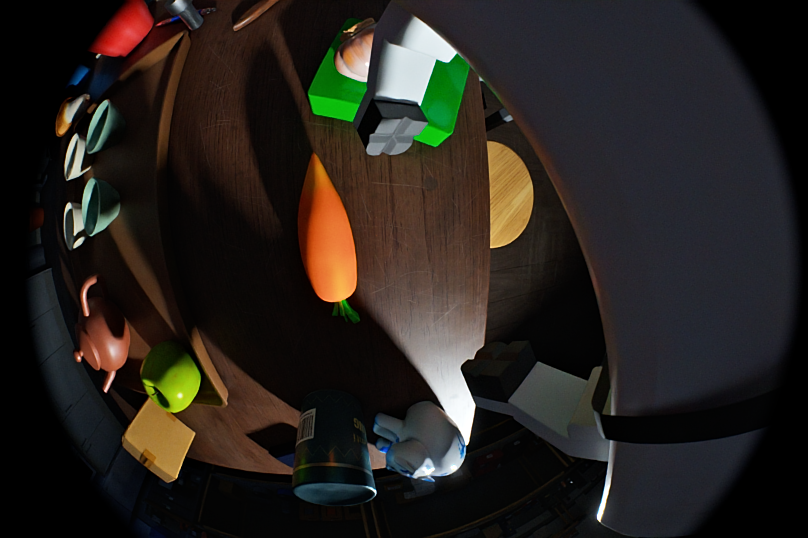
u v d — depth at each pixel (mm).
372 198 180
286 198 160
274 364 190
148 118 76
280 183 155
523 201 558
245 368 181
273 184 153
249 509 905
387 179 179
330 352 203
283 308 180
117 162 68
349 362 212
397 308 211
